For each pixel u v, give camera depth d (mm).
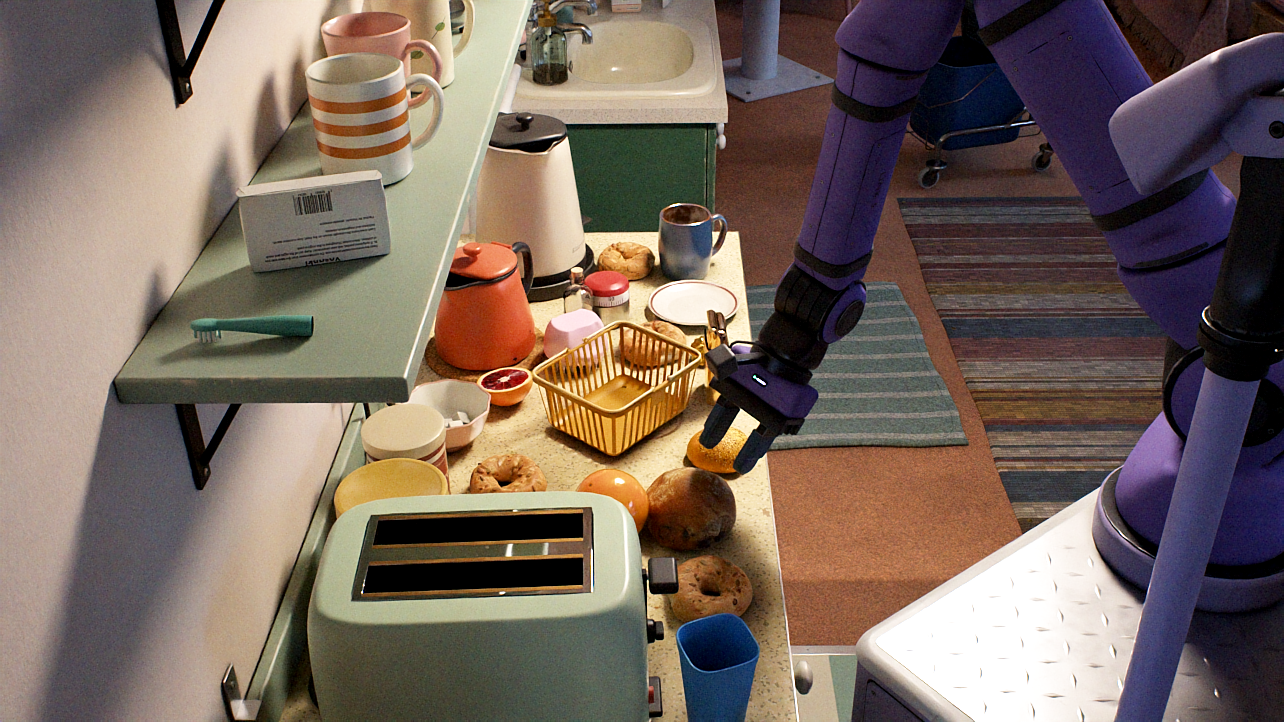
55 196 754
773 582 1279
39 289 734
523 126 1728
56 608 752
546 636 966
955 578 1191
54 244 752
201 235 992
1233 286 737
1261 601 1139
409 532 1073
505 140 1706
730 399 1305
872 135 1128
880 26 1070
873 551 2674
